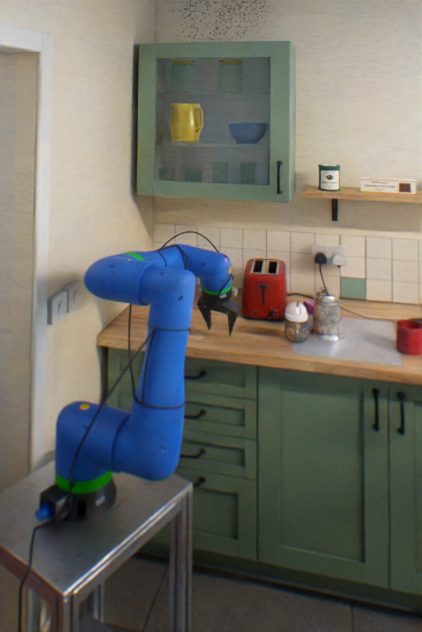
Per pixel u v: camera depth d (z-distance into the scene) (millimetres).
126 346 1907
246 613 1735
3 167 1572
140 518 1285
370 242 2313
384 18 2348
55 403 1659
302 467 1793
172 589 1385
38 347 1538
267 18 2467
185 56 2225
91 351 1904
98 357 1959
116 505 1326
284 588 1826
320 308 1935
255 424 1827
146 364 1289
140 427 1255
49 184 1601
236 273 2440
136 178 2337
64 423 1323
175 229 2519
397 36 2332
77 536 1230
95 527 1257
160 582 1847
